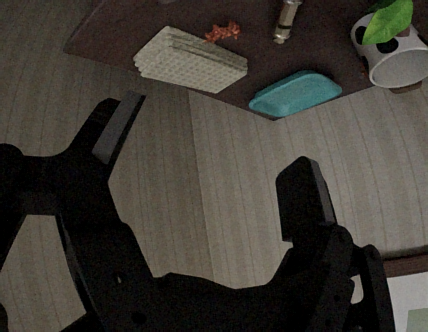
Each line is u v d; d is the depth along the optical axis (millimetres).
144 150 557
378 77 260
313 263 74
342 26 238
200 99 678
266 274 492
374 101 390
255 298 56
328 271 64
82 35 215
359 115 409
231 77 297
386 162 371
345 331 74
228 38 260
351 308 76
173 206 567
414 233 322
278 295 60
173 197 575
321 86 379
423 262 286
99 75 520
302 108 423
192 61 256
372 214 377
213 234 598
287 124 505
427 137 325
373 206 378
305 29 247
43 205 58
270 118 506
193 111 691
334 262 74
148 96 607
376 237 365
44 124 407
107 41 234
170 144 614
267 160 527
